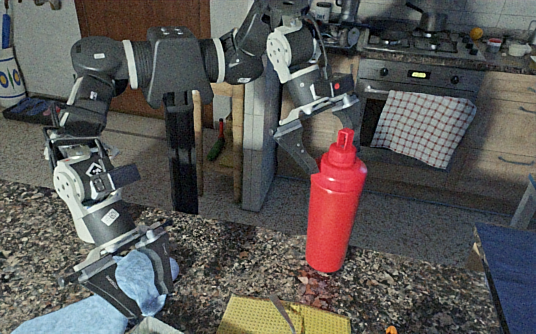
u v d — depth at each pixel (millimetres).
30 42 3234
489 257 830
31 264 735
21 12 3119
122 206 569
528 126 2140
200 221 855
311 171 657
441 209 2511
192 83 915
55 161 585
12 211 853
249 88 1983
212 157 2427
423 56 2057
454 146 2179
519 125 2147
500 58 2091
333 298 705
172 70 884
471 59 2052
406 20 2532
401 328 663
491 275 801
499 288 762
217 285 714
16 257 747
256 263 762
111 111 3410
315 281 734
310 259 747
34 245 774
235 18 2777
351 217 681
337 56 2168
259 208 2366
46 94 3451
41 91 3451
